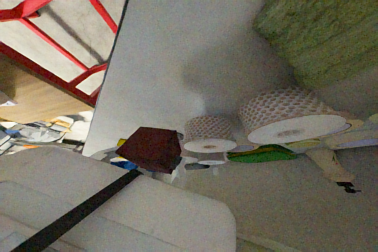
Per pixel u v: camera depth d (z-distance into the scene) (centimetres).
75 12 59.7
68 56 70.5
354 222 32.9
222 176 69.3
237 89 15.0
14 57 24.6
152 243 6.7
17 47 76.2
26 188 7.8
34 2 49.0
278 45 8.7
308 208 40.0
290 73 12.7
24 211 6.8
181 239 6.9
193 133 19.4
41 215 6.8
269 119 12.7
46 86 29.6
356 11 6.4
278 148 38.1
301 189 43.4
